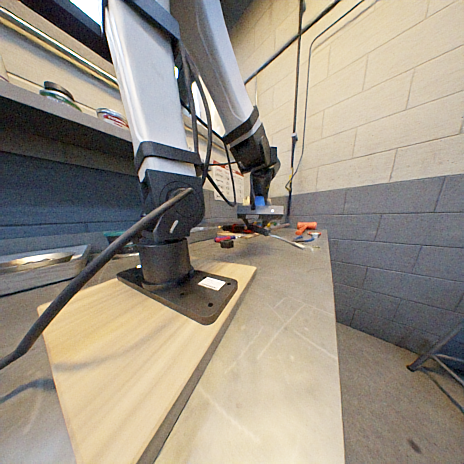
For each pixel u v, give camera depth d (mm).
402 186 663
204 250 403
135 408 53
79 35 1555
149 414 52
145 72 99
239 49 1086
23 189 299
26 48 271
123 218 474
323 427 56
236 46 1097
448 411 505
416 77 559
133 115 106
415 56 547
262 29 934
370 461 411
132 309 118
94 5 859
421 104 567
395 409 527
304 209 1026
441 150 559
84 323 101
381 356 745
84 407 53
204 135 692
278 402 65
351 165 783
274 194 1170
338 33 687
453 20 469
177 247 139
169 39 108
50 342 84
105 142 348
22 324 119
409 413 512
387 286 782
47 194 329
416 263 683
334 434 53
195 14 128
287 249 383
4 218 283
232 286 140
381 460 410
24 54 271
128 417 51
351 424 497
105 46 1753
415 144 605
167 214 117
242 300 150
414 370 652
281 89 945
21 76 273
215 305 110
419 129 587
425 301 685
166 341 86
